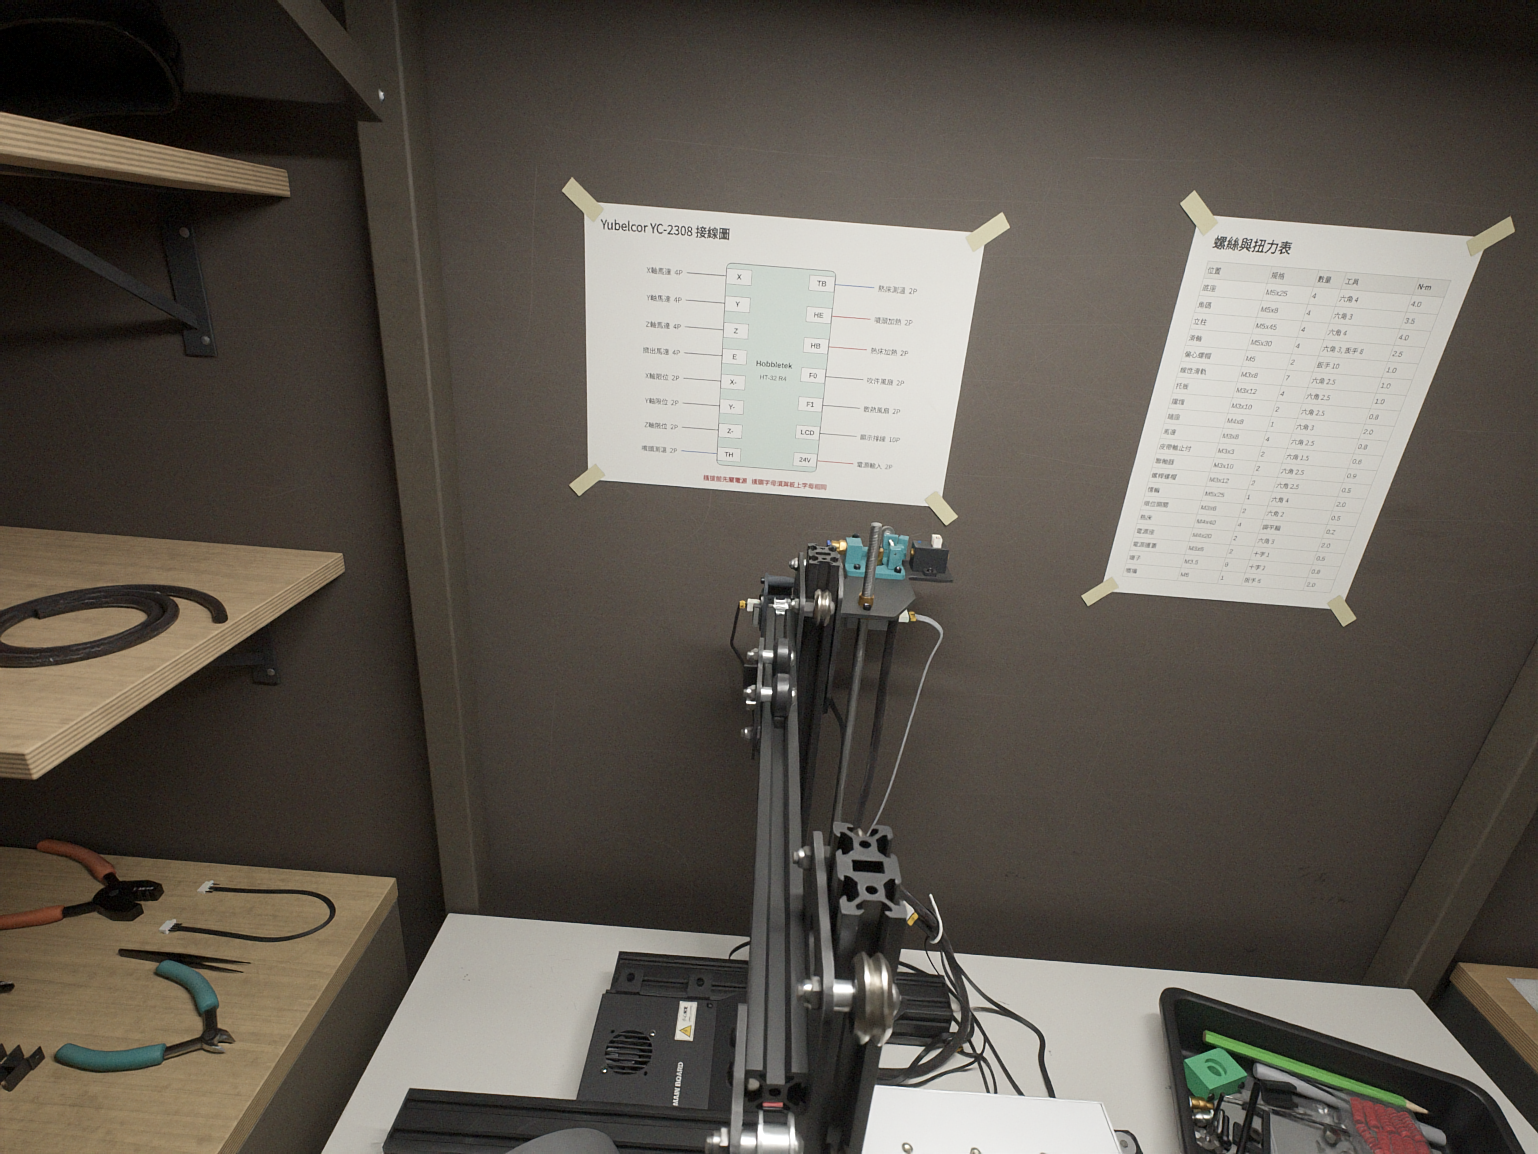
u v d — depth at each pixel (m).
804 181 0.549
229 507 0.656
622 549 0.660
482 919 0.753
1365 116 0.524
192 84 0.537
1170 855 0.767
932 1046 0.652
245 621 0.548
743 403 0.608
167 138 0.550
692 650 0.695
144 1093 0.579
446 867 0.741
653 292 0.579
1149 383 0.595
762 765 0.375
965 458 0.621
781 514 0.644
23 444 0.640
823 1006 0.213
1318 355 0.582
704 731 0.728
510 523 0.654
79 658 0.470
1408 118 0.523
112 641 0.483
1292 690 0.693
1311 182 0.540
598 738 0.734
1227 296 0.568
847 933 0.227
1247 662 0.683
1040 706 0.707
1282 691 0.693
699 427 0.617
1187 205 0.546
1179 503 0.629
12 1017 0.626
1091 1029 0.690
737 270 0.571
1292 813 0.743
